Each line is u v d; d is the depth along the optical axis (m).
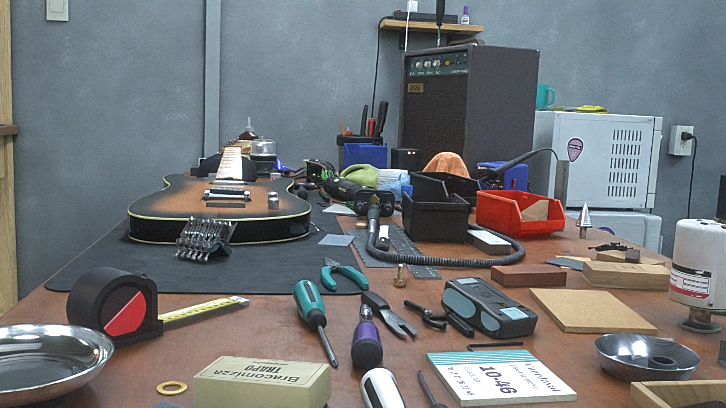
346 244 1.181
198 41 2.408
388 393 0.521
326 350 0.673
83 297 0.646
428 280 0.978
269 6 2.421
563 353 0.706
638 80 2.635
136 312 0.677
